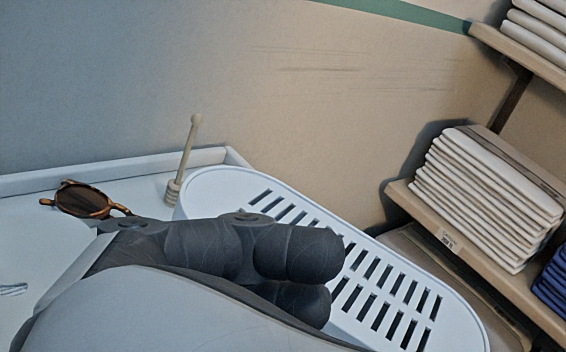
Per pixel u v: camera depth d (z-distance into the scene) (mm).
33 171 450
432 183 994
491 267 894
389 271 262
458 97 1071
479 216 938
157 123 545
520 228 872
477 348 216
